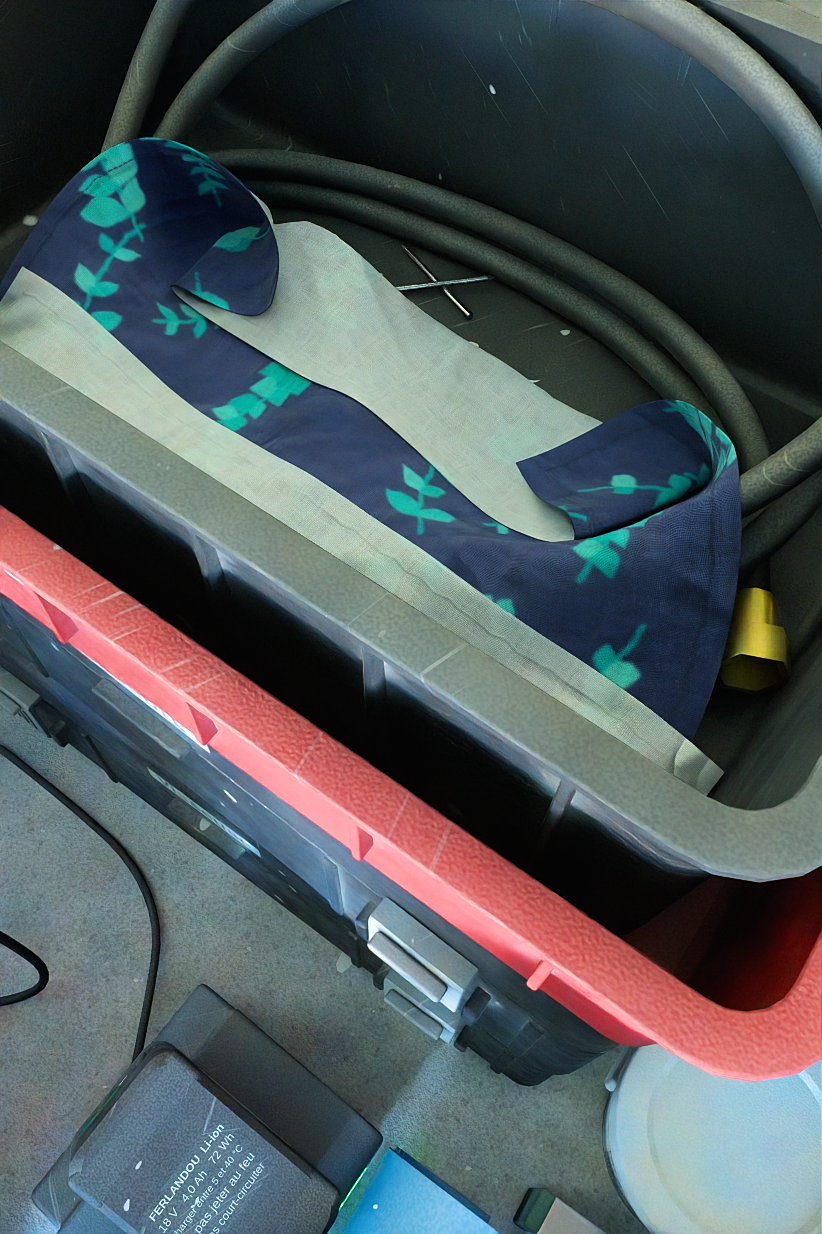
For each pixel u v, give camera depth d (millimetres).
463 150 511
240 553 254
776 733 326
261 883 684
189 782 547
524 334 511
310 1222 505
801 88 391
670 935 365
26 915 709
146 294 486
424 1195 286
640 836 258
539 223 514
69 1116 646
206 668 287
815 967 248
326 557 254
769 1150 543
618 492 440
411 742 321
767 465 361
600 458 460
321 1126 594
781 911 300
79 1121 644
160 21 469
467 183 525
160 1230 485
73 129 542
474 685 237
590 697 380
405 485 431
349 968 695
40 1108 648
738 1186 534
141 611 296
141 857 732
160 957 697
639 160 455
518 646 388
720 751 397
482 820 336
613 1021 316
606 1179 633
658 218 470
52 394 280
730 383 445
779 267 449
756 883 355
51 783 759
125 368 460
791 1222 526
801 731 279
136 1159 491
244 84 574
